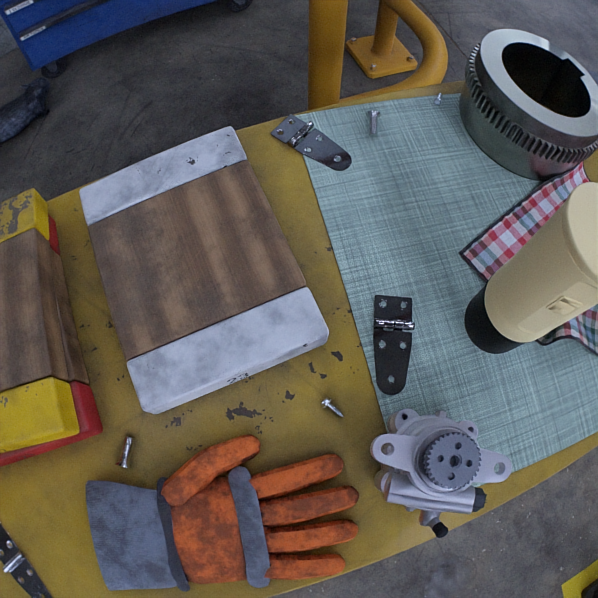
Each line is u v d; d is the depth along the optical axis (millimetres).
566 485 1292
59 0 1287
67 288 479
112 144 1630
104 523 387
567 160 454
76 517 412
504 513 1276
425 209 504
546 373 454
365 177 514
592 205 248
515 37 461
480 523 1270
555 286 284
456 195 509
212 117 1657
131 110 1676
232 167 473
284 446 437
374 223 498
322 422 443
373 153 523
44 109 1644
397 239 493
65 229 499
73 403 401
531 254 305
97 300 475
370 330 466
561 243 261
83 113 1681
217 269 442
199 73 1725
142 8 1535
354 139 528
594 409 441
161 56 1762
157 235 452
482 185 514
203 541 388
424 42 1305
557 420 439
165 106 1677
